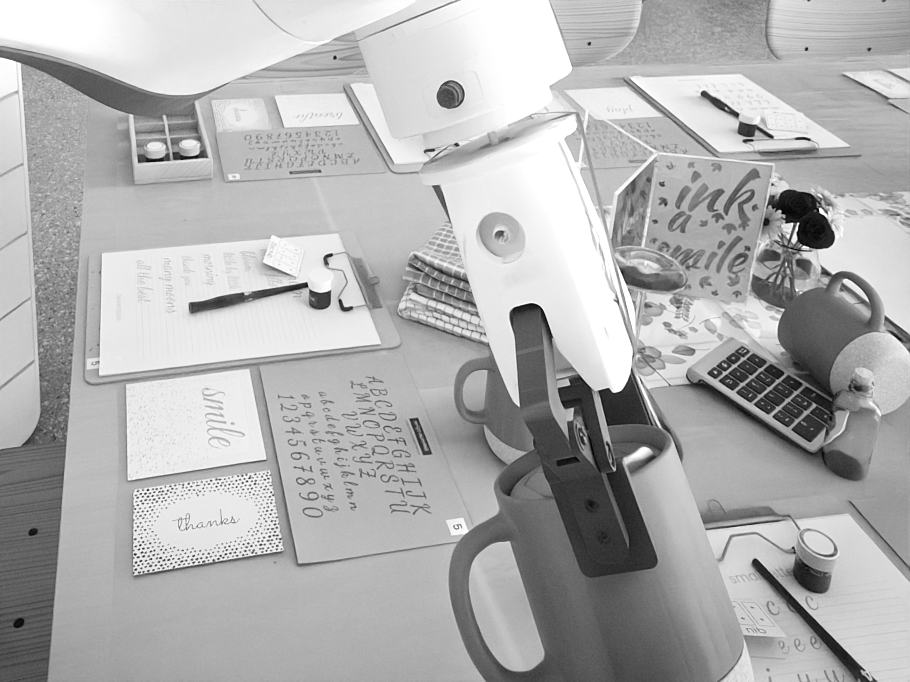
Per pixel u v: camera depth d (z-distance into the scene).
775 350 1.159
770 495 0.961
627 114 1.752
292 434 0.984
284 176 1.469
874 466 1.008
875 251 1.361
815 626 0.824
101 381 1.041
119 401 1.020
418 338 1.135
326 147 1.565
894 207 1.495
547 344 0.402
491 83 0.412
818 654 0.811
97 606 0.812
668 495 0.431
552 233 0.406
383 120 1.659
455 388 0.949
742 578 0.867
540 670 0.442
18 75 1.798
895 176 1.592
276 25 0.360
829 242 1.176
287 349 1.096
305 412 1.014
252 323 1.135
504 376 0.419
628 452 0.471
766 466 0.994
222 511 0.897
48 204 2.902
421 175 0.451
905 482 0.993
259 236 1.316
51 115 3.451
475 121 0.426
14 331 1.930
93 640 0.786
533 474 0.484
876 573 0.886
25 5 0.342
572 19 2.365
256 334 1.117
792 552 0.896
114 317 1.134
